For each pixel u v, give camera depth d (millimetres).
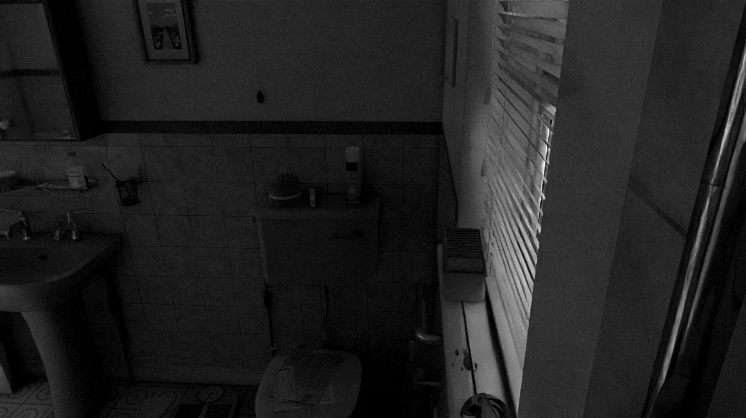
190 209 2122
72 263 2091
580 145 303
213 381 2475
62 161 2081
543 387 379
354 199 1908
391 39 1799
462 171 1109
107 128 2009
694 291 119
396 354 2336
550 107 607
